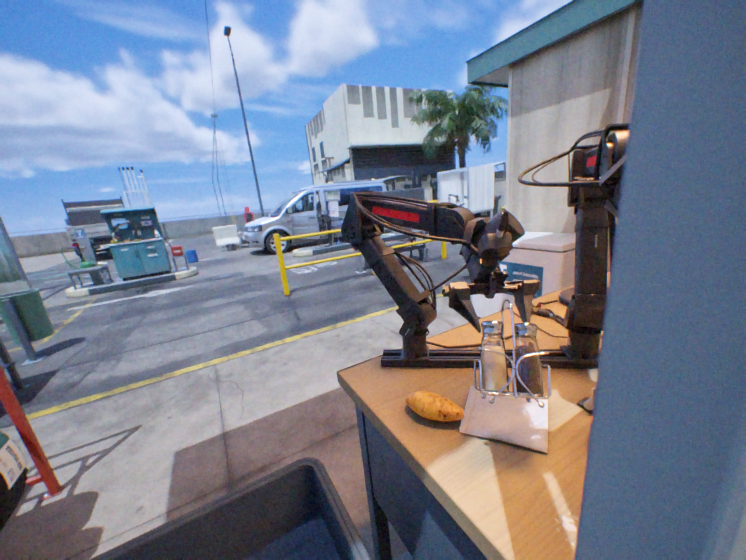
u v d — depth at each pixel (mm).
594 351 677
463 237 582
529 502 415
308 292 4819
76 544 1335
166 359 3017
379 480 756
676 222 115
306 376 2459
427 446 524
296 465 637
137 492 1561
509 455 490
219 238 12470
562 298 1057
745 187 99
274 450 1741
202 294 5360
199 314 4293
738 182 100
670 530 139
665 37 107
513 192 3186
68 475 1714
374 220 598
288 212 8754
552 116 2699
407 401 606
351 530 499
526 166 3004
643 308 130
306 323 3566
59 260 14105
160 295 5606
